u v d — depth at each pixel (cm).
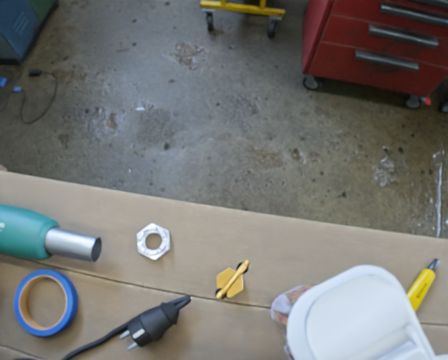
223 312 41.1
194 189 140.6
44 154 148.3
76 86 162.7
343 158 144.9
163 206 46.5
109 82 162.8
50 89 162.7
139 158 146.5
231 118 153.2
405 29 106.7
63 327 39.0
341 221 134.2
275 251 43.9
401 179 140.6
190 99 157.6
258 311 41.1
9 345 39.3
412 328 20.8
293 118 152.9
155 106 156.5
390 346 21.5
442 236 130.3
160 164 145.2
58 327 38.6
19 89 161.7
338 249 43.8
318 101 156.3
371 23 108.3
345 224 133.7
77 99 159.5
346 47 122.8
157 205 46.6
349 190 139.2
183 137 149.9
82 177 143.6
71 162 146.5
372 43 117.4
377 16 104.7
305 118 152.8
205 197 139.2
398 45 114.8
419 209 135.2
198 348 39.5
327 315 21.6
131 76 163.9
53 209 46.6
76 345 39.5
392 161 144.0
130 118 154.3
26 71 168.2
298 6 182.5
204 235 44.9
